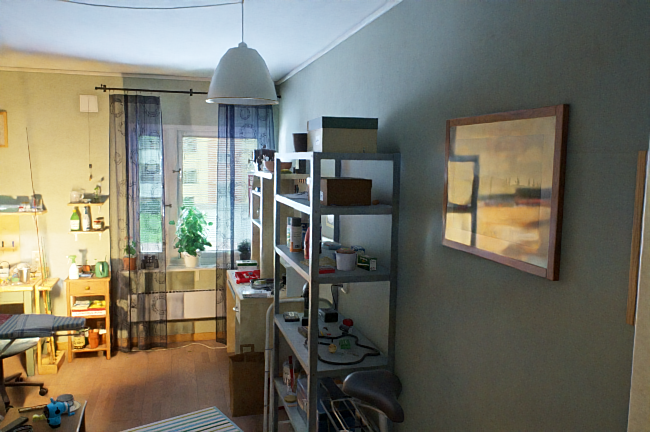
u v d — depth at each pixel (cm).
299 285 397.7
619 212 123.2
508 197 161.3
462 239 187.4
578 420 136.5
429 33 213.5
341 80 325.9
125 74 480.9
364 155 233.6
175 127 499.2
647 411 26.8
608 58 125.9
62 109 472.0
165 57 401.8
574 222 137.1
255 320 391.5
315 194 229.4
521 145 155.0
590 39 131.2
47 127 470.3
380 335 268.0
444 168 198.6
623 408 122.7
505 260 162.5
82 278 460.8
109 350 469.2
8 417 251.1
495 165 167.6
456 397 195.9
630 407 27.8
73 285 456.1
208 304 512.7
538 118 147.6
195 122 502.5
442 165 204.3
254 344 393.2
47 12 279.6
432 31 211.0
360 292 296.4
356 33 298.4
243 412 371.2
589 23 131.5
